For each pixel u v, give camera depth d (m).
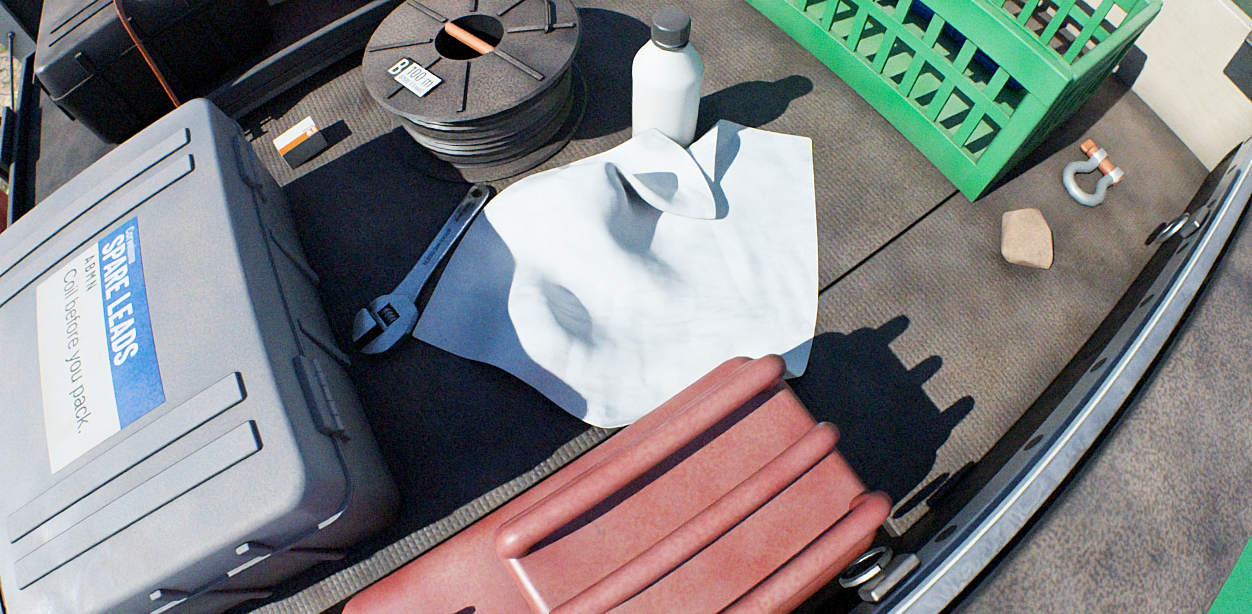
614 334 0.525
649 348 0.520
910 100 0.585
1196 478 0.254
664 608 0.310
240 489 0.313
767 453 0.344
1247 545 1.122
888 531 0.467
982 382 0.502
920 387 0.503
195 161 0.419
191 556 0.297
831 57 0.646
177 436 0.324
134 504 0.304
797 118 0.630
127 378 0.343
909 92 0.579
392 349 0.520
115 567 0.290
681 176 0.584
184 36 0.557
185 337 0.355
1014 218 0.529
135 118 0.585
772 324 0.530
